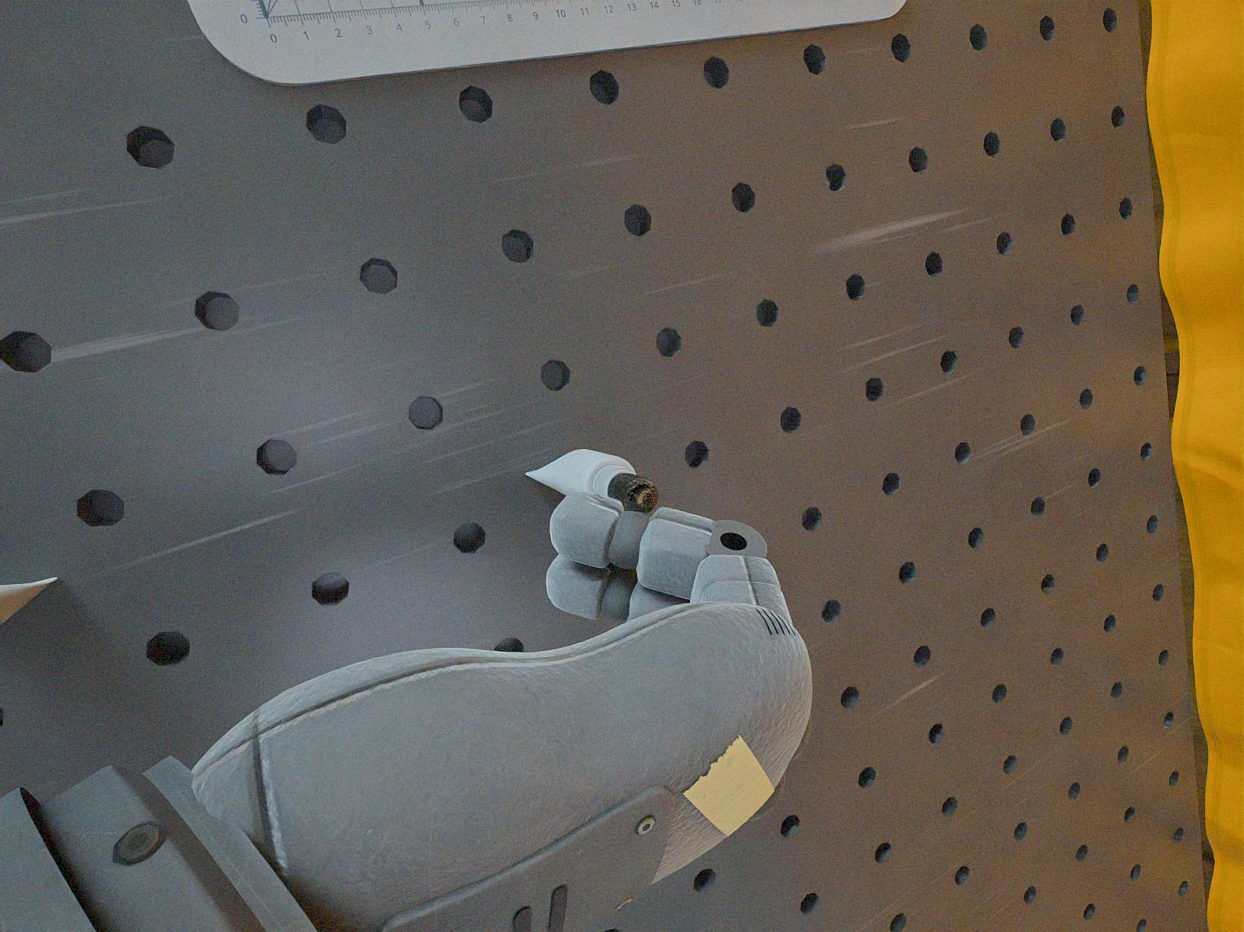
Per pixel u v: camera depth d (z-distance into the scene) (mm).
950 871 383
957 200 327
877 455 325
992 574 368
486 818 73
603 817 81
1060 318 366
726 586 138
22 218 188
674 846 98
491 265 241
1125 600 421
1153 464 416
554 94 243
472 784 72
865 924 359
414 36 220
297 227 215
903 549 339
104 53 191
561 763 78
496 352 245
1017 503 370
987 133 329
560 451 259
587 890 86
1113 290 382
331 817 66
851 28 291
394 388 232
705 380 282
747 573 142
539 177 244
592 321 259
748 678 94
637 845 88
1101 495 399
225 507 216
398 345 231
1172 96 363
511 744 75
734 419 290
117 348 200
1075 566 397
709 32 262
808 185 291
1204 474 412
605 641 94
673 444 279
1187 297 393
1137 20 364
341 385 226
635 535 154
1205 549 436
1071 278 366
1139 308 393
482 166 236
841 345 308
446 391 240
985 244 337
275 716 72
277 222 213
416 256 230
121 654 209
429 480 241
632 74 254
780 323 293
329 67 212
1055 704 404
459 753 72
